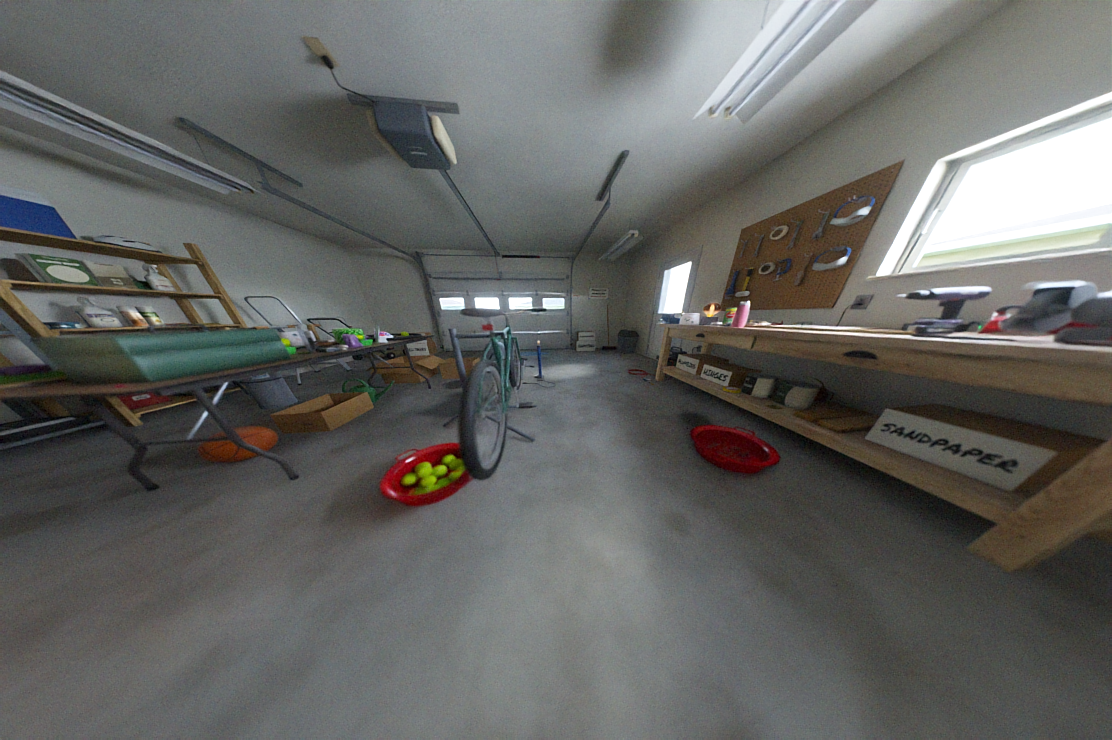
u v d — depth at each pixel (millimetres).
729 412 1680
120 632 526
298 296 3012
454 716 412
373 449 1246
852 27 932
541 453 1198
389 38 956
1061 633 512
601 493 925
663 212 2600
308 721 408
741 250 2011
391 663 476
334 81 1129
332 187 2048
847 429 1034
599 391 2168
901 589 596
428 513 838
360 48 991
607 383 2421
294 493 938
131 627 534
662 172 1870
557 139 1511
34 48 982
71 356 611
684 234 2792
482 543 725
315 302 3238
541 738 390
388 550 706
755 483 973
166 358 687
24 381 655
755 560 669
